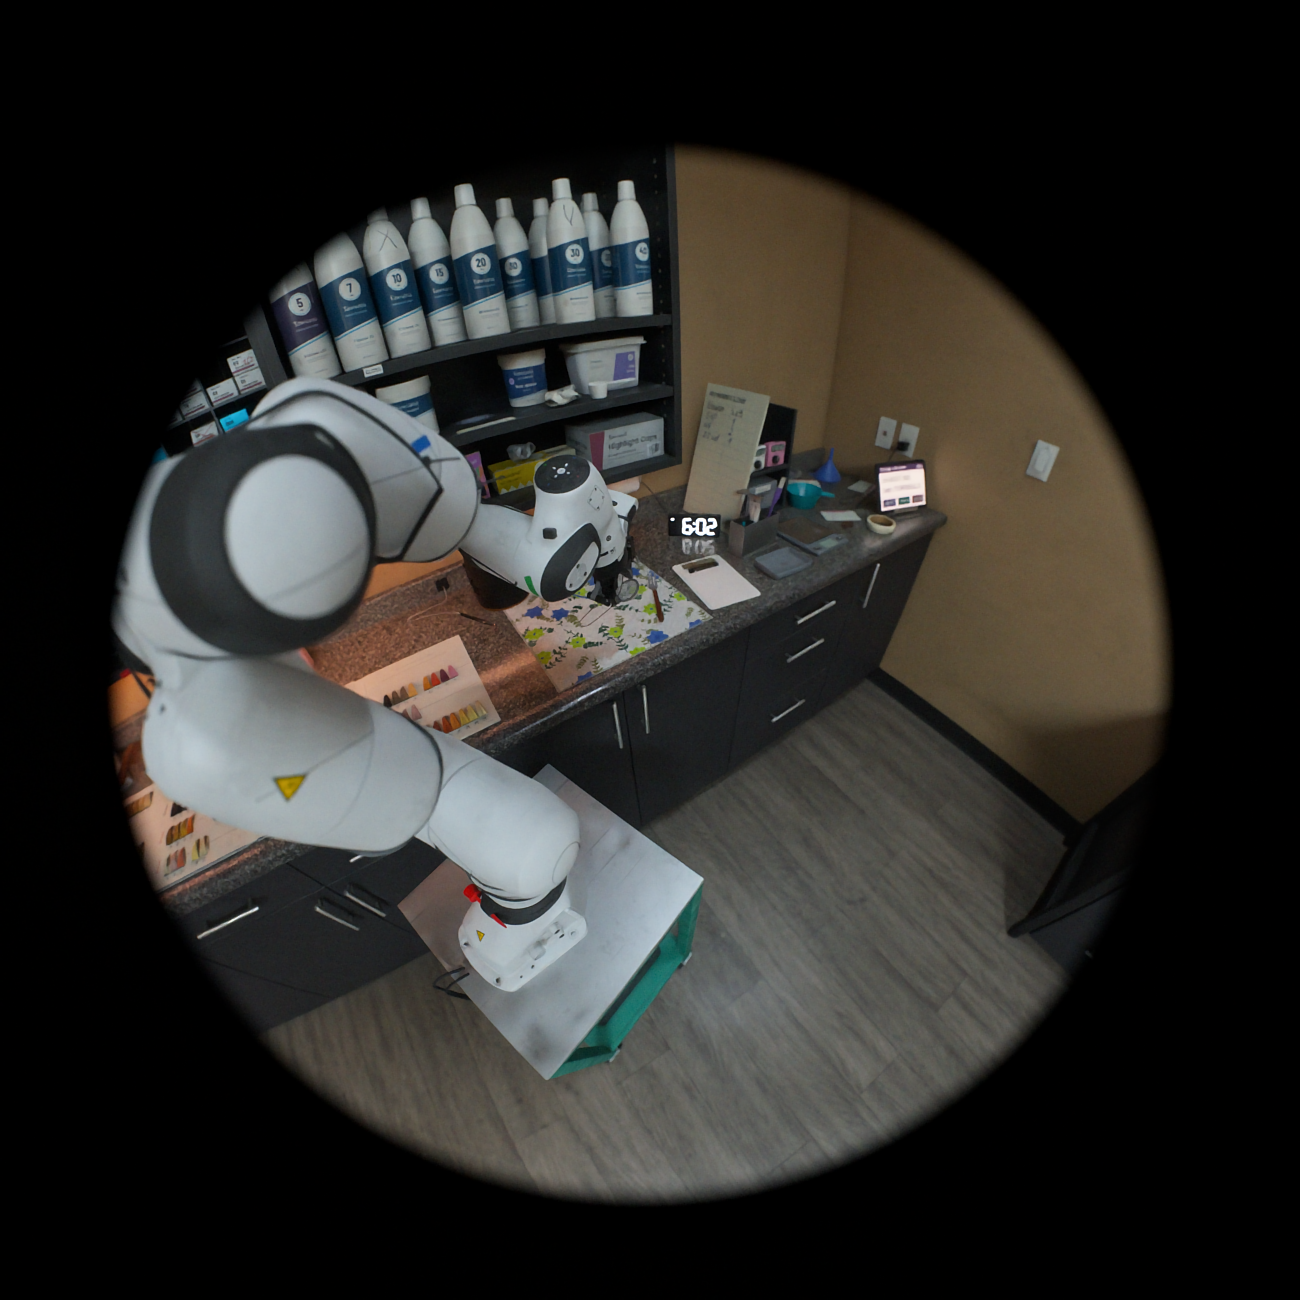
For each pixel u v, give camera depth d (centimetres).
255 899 70.9
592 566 55.9
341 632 107.7
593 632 102.5
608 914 64.6
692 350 116.8
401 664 98.8
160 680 16.7
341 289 49.2
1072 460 95.3
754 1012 114.7
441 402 90.8
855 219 108.0
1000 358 98.7
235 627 13.8
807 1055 104.2
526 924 55.1
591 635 101.7
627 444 98.2
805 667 147.9
